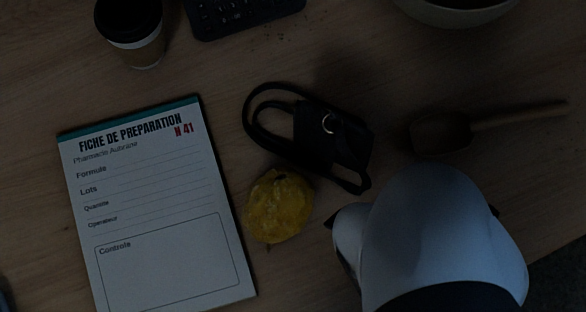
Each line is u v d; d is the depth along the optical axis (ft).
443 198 1.452
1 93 2.837
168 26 2.867
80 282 2.492
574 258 4.888
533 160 2.457
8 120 2.786
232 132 2.656
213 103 2.712
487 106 2.565
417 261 1.311
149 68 2.789
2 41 2.933
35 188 2.659
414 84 2.640
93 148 2.659
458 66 2.644
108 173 2.612
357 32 2.755
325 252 2.431
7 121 2.784
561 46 2.617
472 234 1.338
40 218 2.608
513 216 2.386
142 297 2.410
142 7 2.515
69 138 2.686
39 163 2.698
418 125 2.536
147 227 2.512
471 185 1.519
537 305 4.793
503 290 1.245
